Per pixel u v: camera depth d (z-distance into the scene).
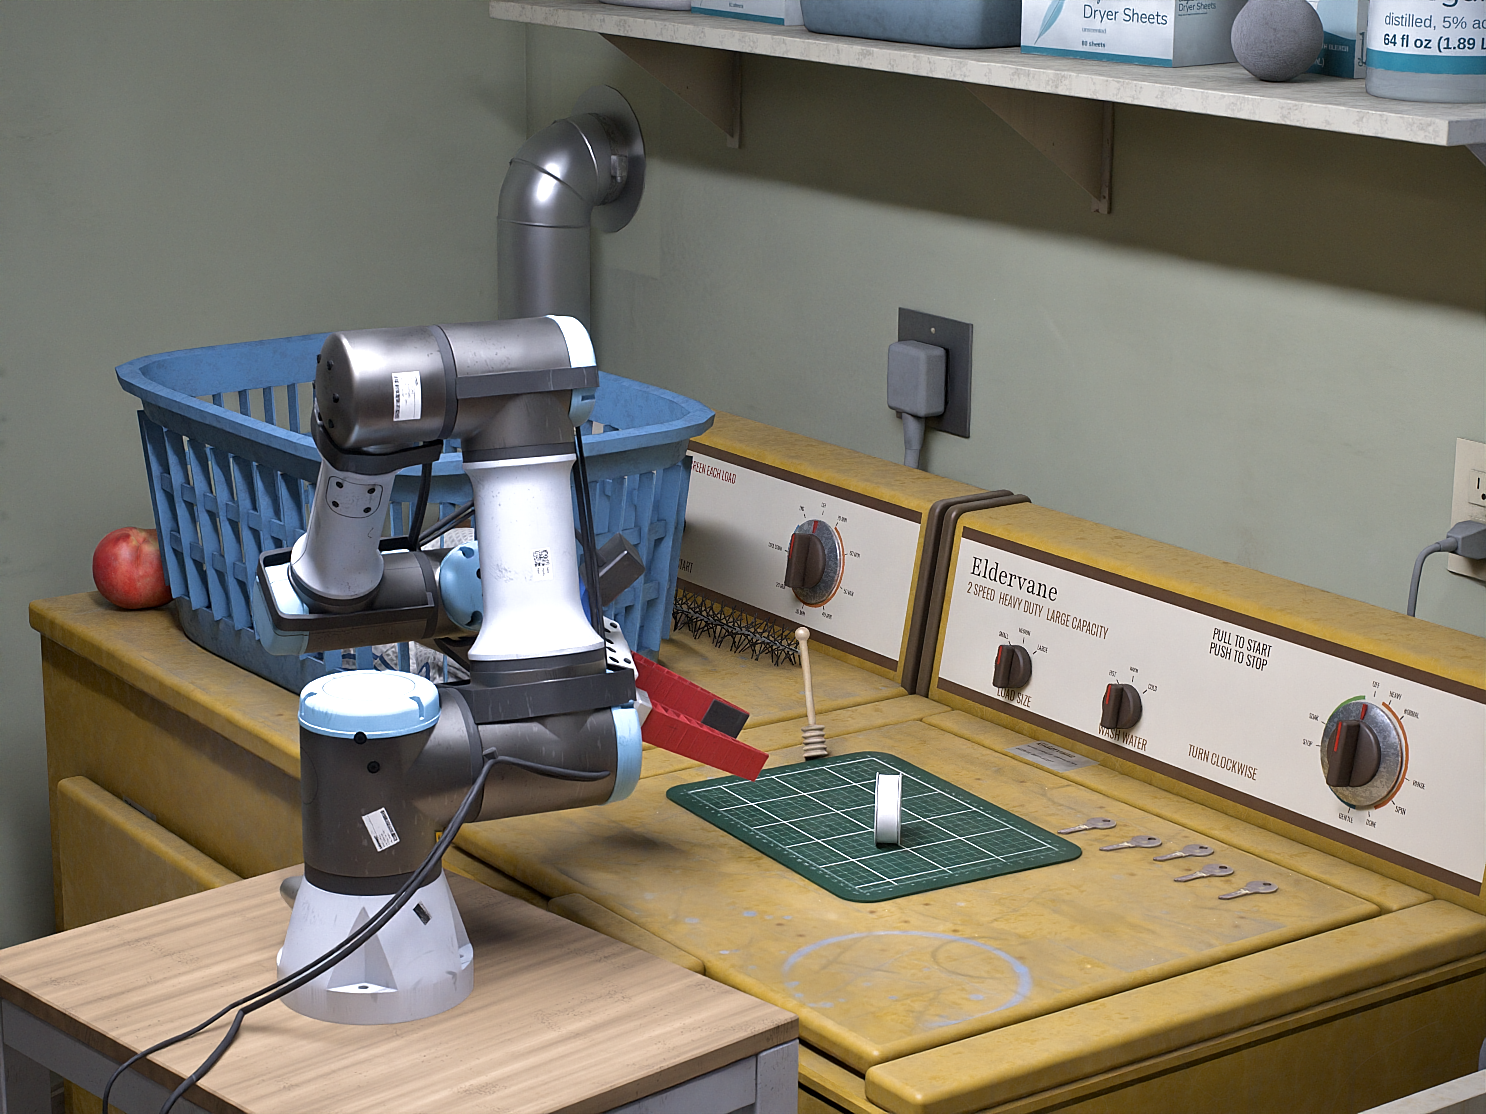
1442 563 2.544
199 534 3.495
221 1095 1.829
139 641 2.900
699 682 2.786
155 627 2.947
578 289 3.460
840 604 2.860
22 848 3.448
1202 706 2.478
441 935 1.954
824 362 3.213
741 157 3.284
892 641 2.797
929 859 2.325
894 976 2.104
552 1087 1.844
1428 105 2.244
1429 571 2.557
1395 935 2.193
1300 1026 2.118
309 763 1.927
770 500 2.952
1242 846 2.377
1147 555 2.588
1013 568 2.667
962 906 2.236
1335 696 2.363
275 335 3.499
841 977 2.102
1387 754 2.309
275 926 2.096
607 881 2.279
